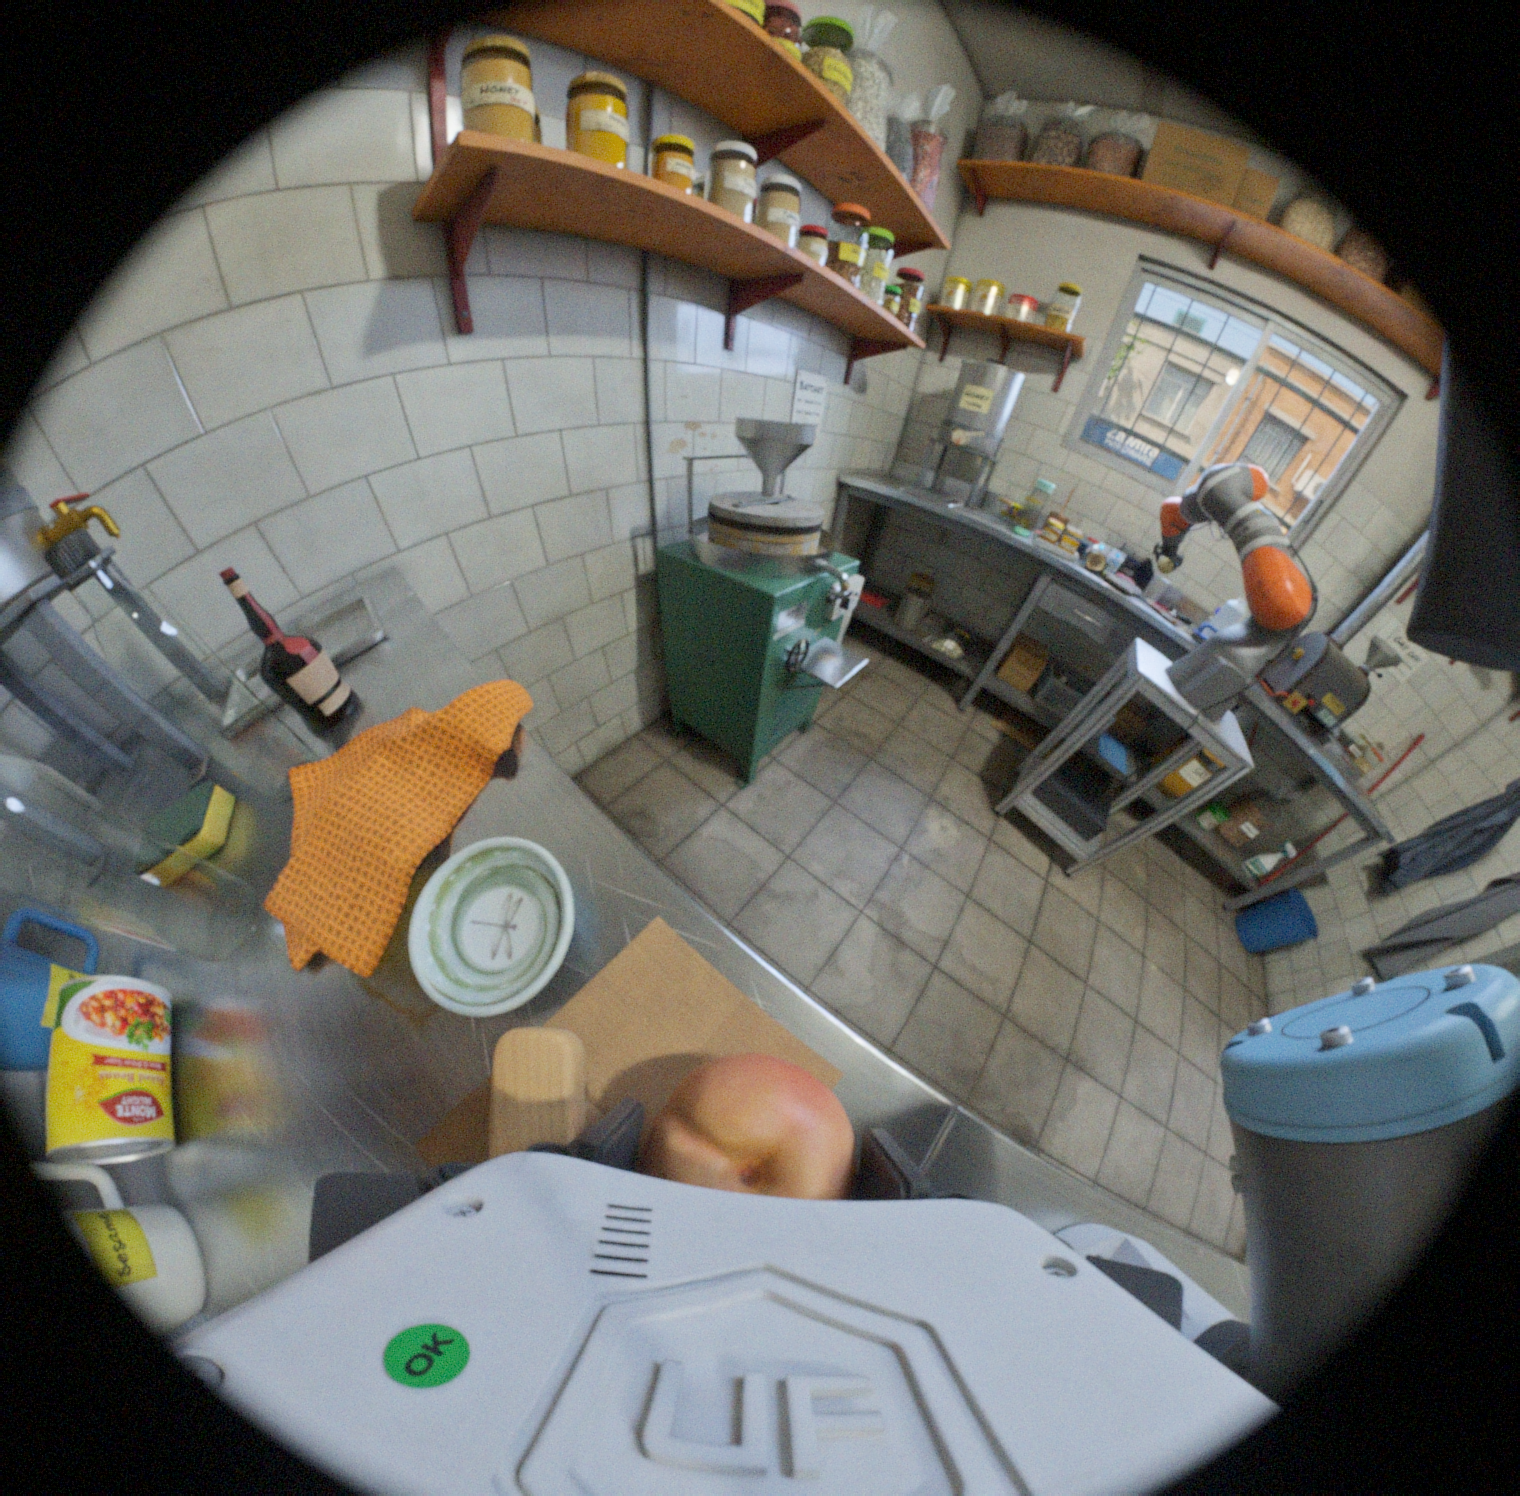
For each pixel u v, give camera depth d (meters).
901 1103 0.136
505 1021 0.140
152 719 0.122
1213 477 0.469
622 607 0.989
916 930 1.040
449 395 0.351
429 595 0.554
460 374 0.339
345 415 0.256
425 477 0.416
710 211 0.232
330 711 0.224
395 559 0.461
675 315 0.490
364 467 0.328
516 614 0.743
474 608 0.650
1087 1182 0.550
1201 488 0.513
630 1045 0.141
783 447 0.610
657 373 0.577
